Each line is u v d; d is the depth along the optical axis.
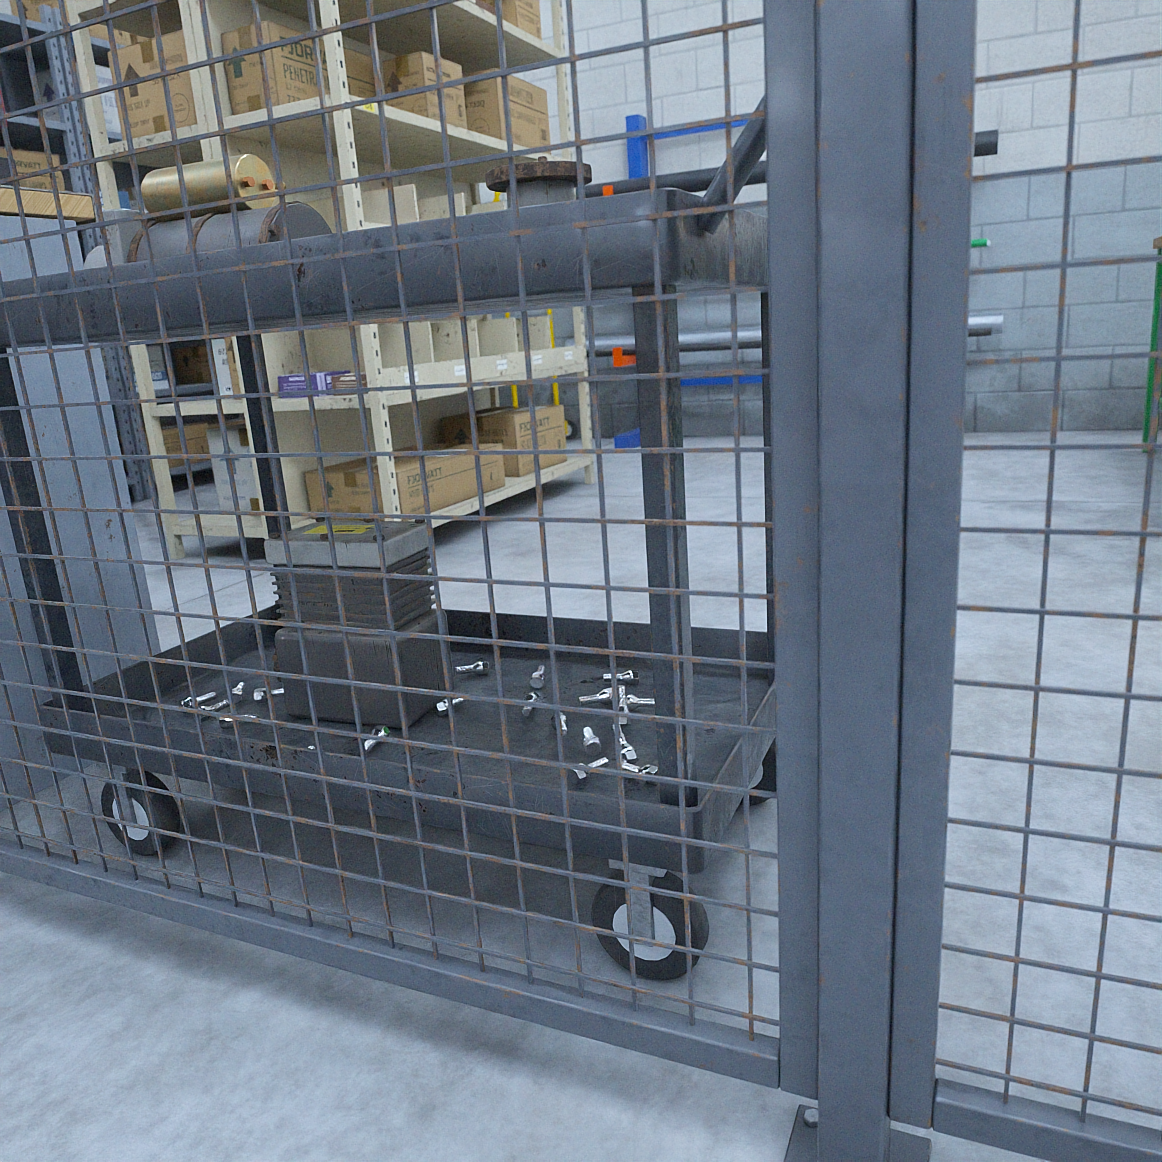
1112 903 1.031
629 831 0.719
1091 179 4.230
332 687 1.223
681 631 0.808
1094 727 1.451
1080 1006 0.885
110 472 0.853
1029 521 2.800
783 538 0.594
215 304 0.900
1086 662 1.708
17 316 1.020
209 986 1.005
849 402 0.542
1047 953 0.961
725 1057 0.730
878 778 0.599
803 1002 0.686
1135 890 1.050
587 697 1.227
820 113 0.506
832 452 0.554
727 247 0.829
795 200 0.536
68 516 1.521
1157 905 1.021
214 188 1.031
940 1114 0.664
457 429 3.637
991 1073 0.648
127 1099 0.856
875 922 0.628
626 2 4.852
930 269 0.516
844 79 0.496
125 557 1.626
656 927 0.941
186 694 1.389
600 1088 0.834
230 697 0.870
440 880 1.174
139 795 1.241
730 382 5.113
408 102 2.898
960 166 0.496
